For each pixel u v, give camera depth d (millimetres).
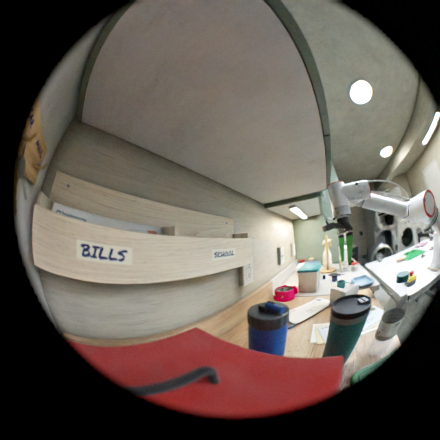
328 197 1183
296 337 226
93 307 90
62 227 69
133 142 242
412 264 263
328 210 1156
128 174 236
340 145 1686
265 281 623
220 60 117
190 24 57
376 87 551
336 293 329
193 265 240
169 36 67
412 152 881
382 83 447
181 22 51
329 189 481
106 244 124
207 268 265
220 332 287
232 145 297
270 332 139
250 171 416
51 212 55
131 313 152
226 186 528
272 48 96
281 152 323
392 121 835
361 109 942
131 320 143
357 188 394
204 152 315
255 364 62
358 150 1715
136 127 204
